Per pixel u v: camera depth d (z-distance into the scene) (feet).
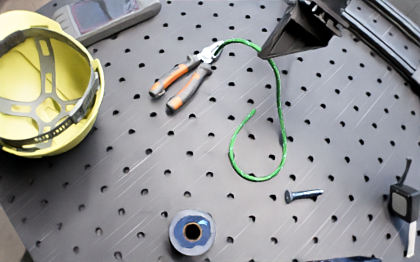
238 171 1.756
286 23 1.312
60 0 2.293
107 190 1.706
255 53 2.111
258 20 2.236
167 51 2.095
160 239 1.612
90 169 1.751
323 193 1.737
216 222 1.659
